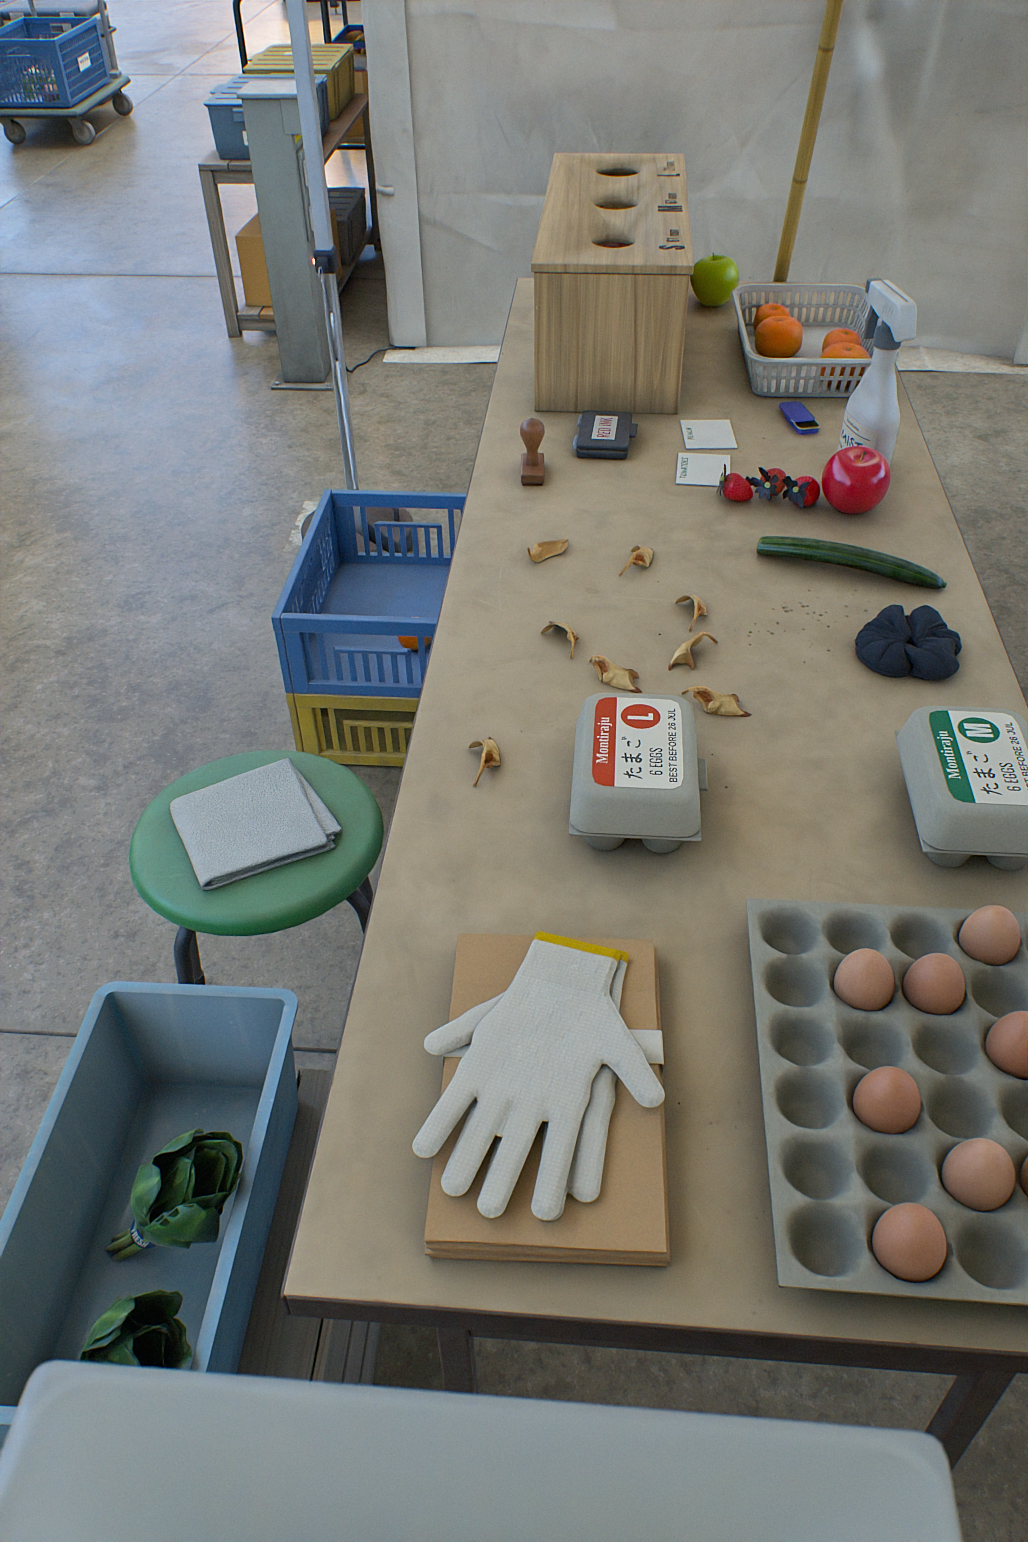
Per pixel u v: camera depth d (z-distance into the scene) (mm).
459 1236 732
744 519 1426
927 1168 761
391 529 2298
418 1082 841
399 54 3072
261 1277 1147
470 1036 836
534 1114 781
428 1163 794
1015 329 3452
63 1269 1098
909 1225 696
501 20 3040
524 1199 751
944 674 1170
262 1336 1105
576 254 1546
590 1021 835
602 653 1225
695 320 1901
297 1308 736
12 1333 1007
